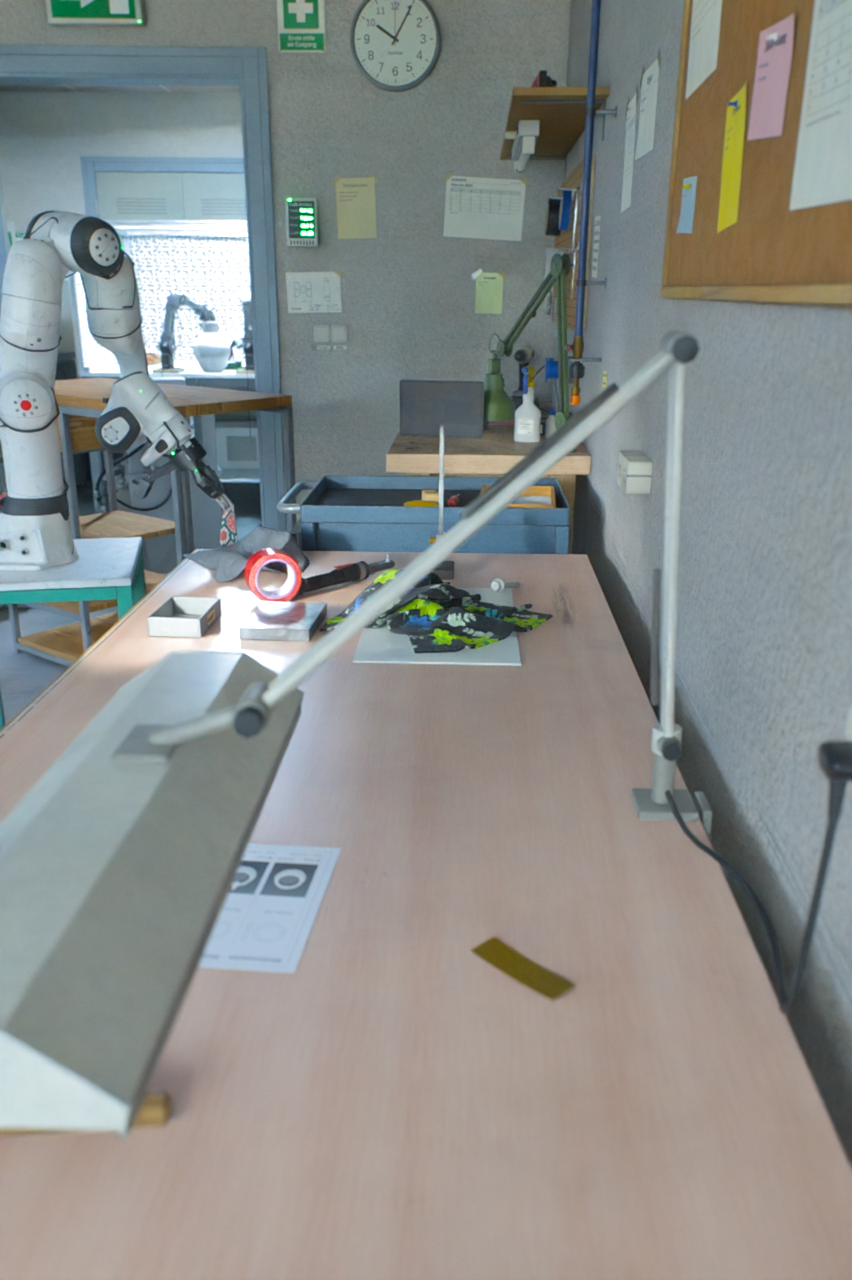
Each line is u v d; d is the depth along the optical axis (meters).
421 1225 0.673
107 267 2.121
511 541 2.466
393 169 4.025
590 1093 0.782
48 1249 0.658
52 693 1.545
